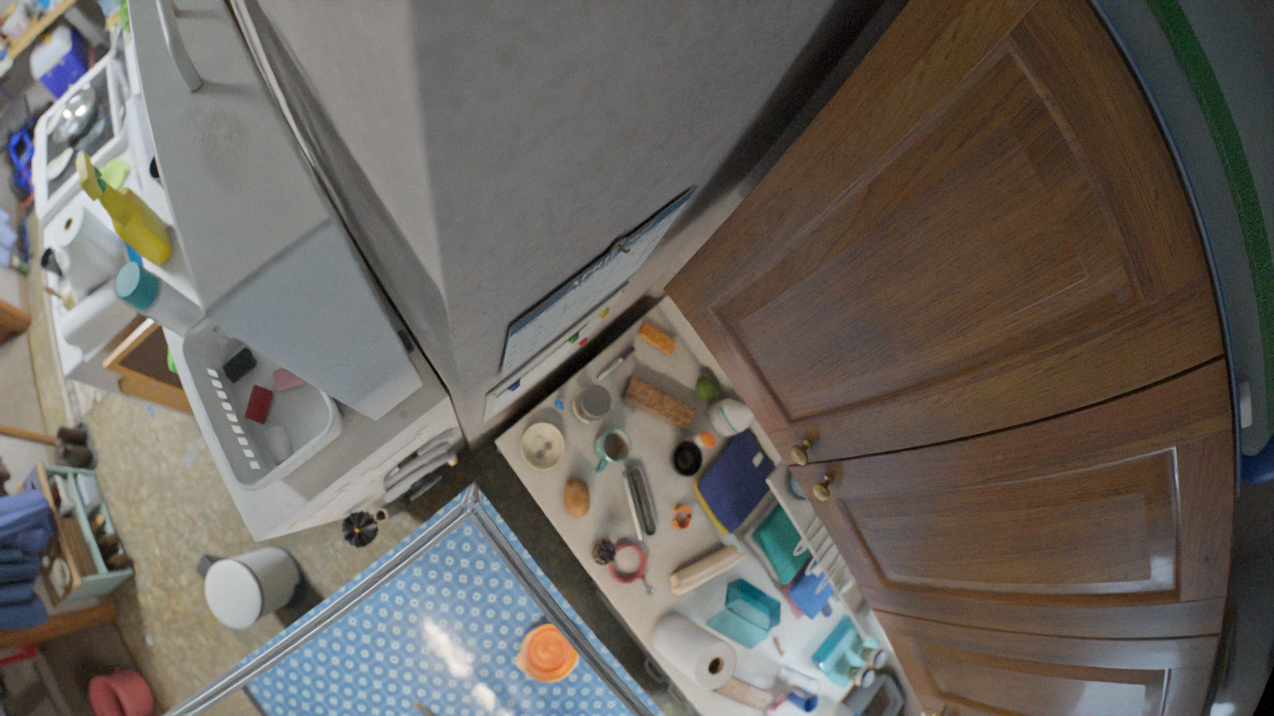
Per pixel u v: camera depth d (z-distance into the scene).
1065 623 0.210
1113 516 0.156
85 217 0.934
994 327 0.272
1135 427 0.132
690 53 0.211
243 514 0.665
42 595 1.090
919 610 0.490
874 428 0.471
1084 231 0.159
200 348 0.667
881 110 0.292
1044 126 0.165
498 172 0.190
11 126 1.716
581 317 0.780
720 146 0.445
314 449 0.624
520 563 0.512
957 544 0.387
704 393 1.251
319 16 0.166
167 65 0.289
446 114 0.136
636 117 0.238
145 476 1.774
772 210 0.470
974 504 0.349
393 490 1.003
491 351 0.487
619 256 0.515
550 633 1.181
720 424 1.230
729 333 0.668
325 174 0.645
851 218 0.384
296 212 0.259
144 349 1.204
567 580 1.886
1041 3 0.120
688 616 1.106
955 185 0.260
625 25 0.155
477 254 0.248
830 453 0.572
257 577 1.405
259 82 0.288
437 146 0.147
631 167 0.305
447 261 0.228
